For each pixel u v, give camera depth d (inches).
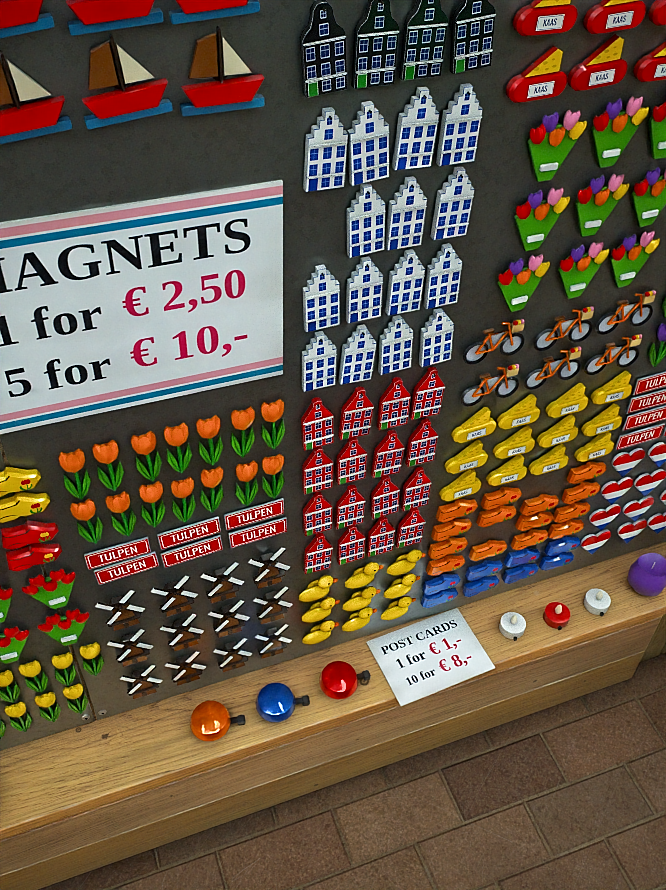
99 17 23.66
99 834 56.10
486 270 35.37
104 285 29.63
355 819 61.94
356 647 51.13
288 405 36.61
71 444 33.95
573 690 67.37
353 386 37.19
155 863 59.76
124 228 28.47
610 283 38.43
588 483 48.42
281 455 38.08
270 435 37.44
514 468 44.62
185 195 28.47
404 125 29.13
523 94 29.88
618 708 68.11
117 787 45.25
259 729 47.55
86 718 46.96
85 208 27.66
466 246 34.15
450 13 27.51
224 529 40.57
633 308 39.73
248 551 42.30
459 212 32.44
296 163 29.17
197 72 25.76
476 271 35.22
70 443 33.90
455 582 50.02
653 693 69.12
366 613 48.76
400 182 31.10
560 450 44.97
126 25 24.10
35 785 45.26
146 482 36.76
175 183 28.15
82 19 23.55
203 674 48.26
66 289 29.23
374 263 33.14
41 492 35.09
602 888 59.04
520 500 47.56
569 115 31.22
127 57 24.80
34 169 26.27
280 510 40.77
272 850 60.41
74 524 36.95
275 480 39.08
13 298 28.77
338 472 40.09
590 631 52.15
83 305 29.86
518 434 43.04
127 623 42.14
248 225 30.00
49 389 31.72
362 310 33.93
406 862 60.00
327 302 33.14
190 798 57.14
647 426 47.01
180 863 59.85
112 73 24.95
